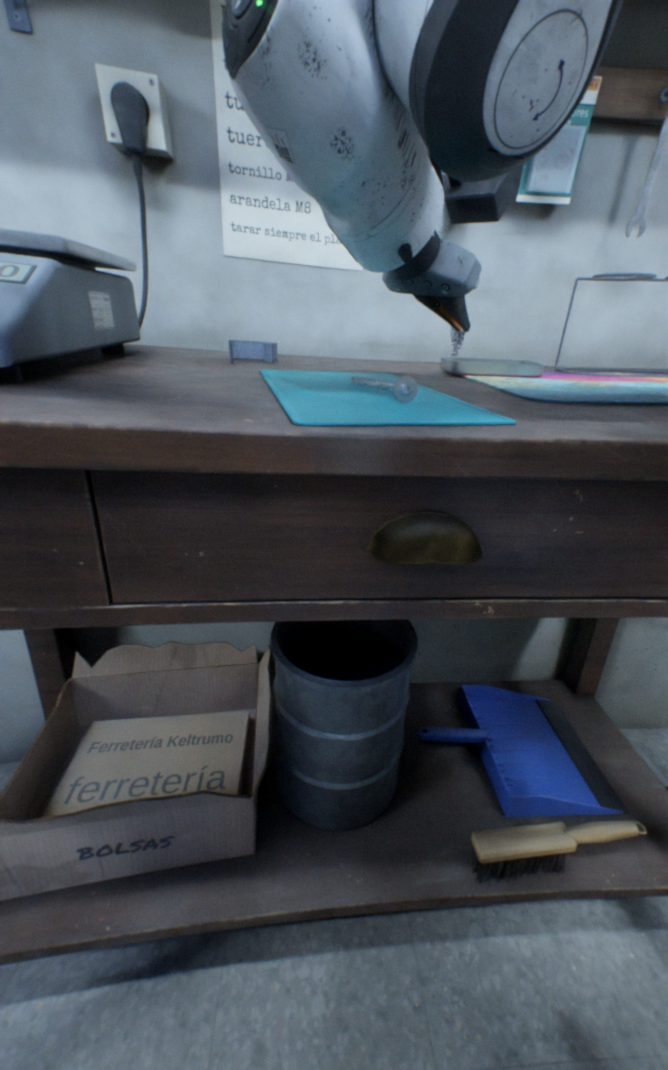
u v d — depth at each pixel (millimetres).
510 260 763
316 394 405
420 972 768
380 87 313
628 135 719
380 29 293
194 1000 728
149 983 743
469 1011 735
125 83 590
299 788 750
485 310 787
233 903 674
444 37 240
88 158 660
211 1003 726
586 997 762
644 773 907
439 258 439
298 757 727
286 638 799
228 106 653
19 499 307
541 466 309
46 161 657
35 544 320
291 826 768
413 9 260
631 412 410
